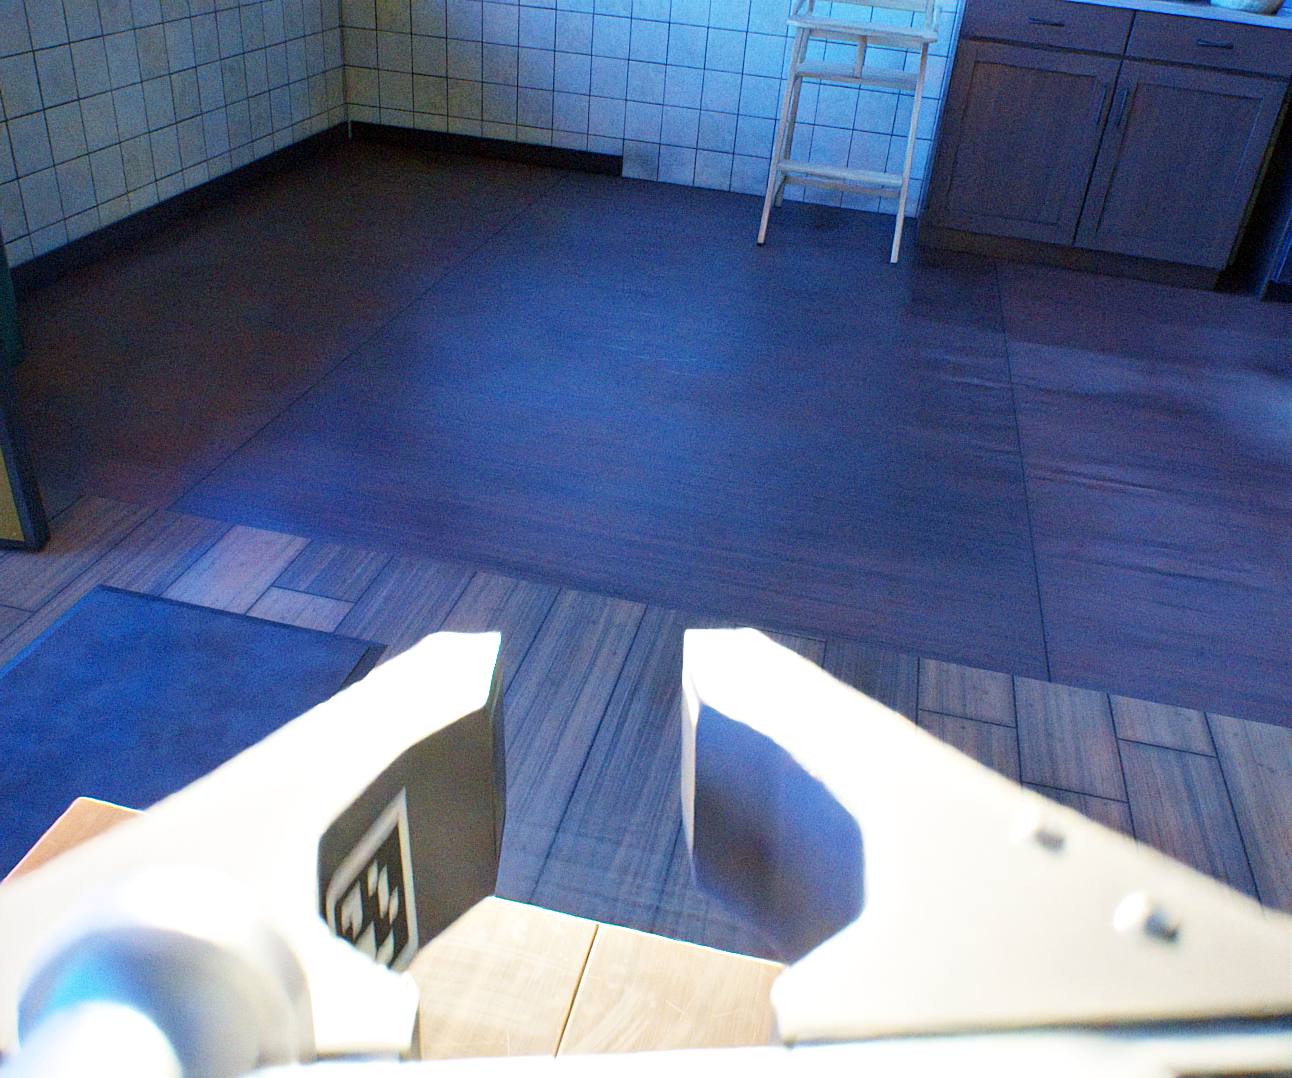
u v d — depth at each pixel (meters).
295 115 4.300
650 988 0.508
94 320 2.952
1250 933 0.081
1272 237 3.872
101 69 3.196
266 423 2.538
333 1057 0.070
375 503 2.284
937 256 4.018
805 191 4.461
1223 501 2.590
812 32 3.942
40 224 3.077
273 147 4.189
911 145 3.735
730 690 0.128
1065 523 2.441
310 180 4.203
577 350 3.030
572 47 4.372
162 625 1.881
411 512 2.265
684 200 4.366
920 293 3.658
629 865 1.537
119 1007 0.058
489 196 4.202
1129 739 1.843
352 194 4.090
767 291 3.552
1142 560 2.334
